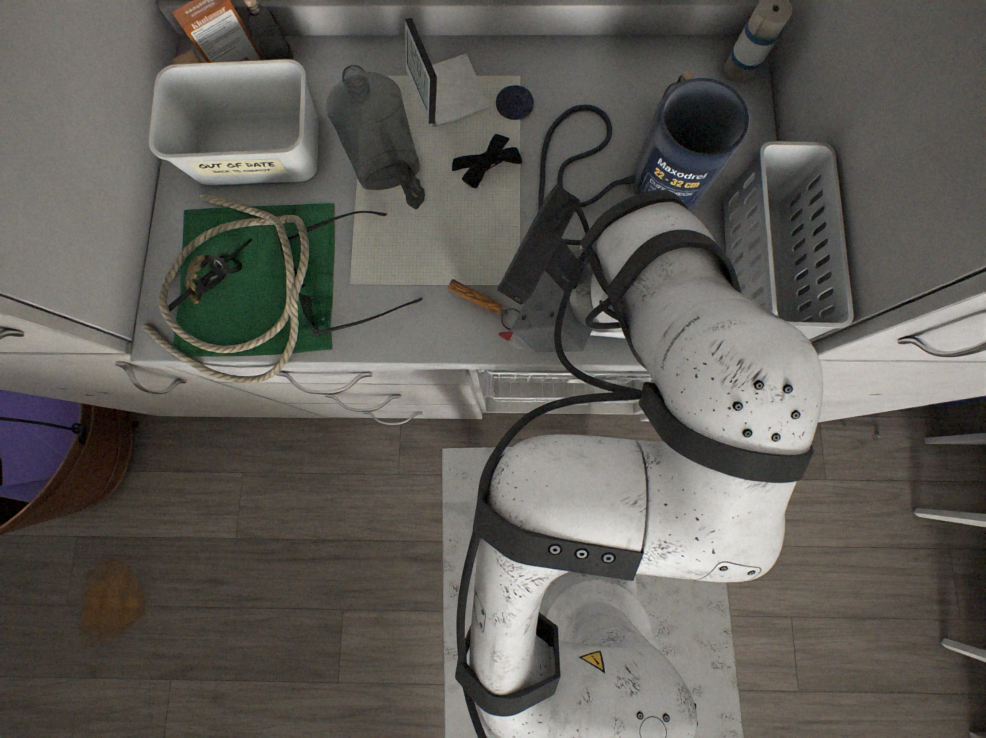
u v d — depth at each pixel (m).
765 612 1.440
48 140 0.562
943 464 1.514
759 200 0.608
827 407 1.127
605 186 0.725
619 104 0.750
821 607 1.441
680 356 0.271
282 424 1.562
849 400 1.021
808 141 0.665
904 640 1.422
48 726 1.406
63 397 1.117
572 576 0.615
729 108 0.612
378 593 1.463
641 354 0.350
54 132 0.569
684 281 0.342
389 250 0.709
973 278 0.433
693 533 0.271
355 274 0.702
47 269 0.562
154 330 0.684
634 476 0.279
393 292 0.698
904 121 0.506
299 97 0.726
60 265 0.578
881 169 0.536
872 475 1.510
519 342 0.599
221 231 0.710
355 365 0.684
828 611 1.439
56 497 1.257
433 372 0.787
